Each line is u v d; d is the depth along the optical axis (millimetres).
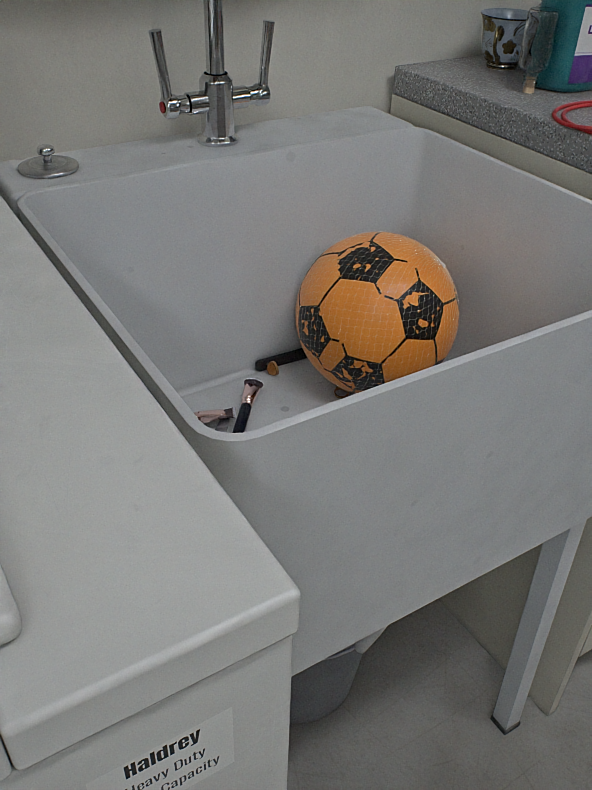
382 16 1075
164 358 1005
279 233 1007
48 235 726
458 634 1392
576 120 912
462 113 1023
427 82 1063
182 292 971
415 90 1089
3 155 903
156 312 965
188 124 1006
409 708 1270
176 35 936
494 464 693
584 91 1022
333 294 928
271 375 1088
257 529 553
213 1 860
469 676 1322
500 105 963
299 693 1165
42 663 291
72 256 870
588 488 851
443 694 1293
